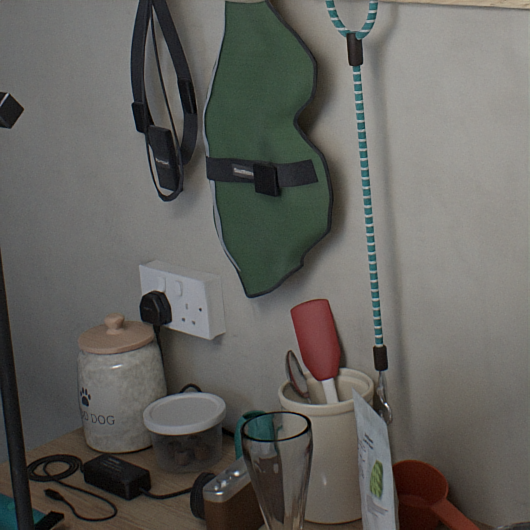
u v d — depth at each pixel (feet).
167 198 7.109
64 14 7.740
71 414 8.329
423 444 6.434
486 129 5.894
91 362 7.182
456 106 5.982
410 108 6.158
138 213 7.582
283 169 6.387
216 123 6.680
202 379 7.443
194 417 6.984
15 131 8.245
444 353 6.257
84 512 6.669
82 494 6.843
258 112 6.517
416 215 6.236
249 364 7.166
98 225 7.844
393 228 6.342
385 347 6.266
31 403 8.604
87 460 7.189
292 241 6.497
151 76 7.321
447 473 6.362
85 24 7.627
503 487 6.151
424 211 6.200
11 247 8.473
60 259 8.147
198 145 7.157
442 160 6.083
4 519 6.506
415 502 6.350
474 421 6.202
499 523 6.200
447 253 6.150
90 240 7.918
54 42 7.844
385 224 6.371
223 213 6.784
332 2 6.132
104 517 6.581
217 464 7.021
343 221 6.548
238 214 6.757
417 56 6.083
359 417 5.940
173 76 7.202
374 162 6.355
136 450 7.214
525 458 6.040
